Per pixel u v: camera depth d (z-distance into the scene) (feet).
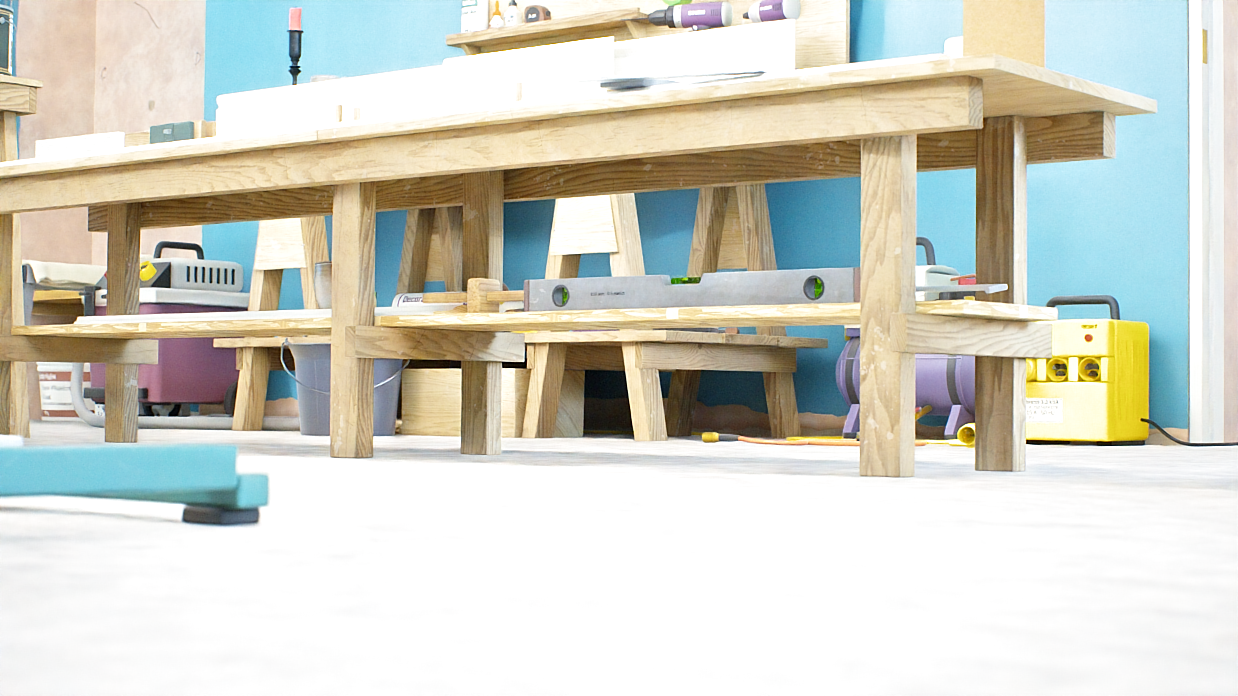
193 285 20.753
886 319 8.580
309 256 17.920
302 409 16.532
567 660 2.485
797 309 9.027
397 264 20.640
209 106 22.566
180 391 20.513
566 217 16.021
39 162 12.047
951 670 2.416
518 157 9.747
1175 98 15.422
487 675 2.343
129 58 25.560
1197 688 2.269
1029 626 2.895
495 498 6.481
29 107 14.802
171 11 25.055
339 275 10.690
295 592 3.311
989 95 8.776
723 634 2.774
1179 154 15.392
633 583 3.533
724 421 18.012
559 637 2.724
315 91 11.981
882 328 8.591
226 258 22.316
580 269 19.110
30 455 4.474
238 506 4.949
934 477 8.568
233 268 21.158
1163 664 2.478
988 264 9.403
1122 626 2.899
